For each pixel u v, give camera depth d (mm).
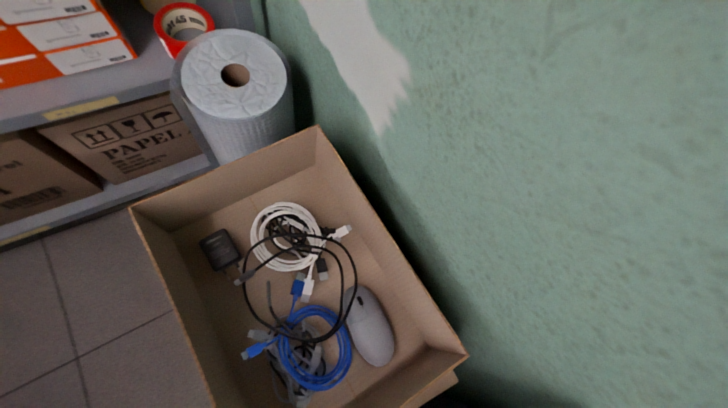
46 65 656
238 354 478
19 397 903
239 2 638
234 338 484
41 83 675
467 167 329
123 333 961
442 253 453
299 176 576
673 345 235
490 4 239
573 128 223
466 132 309
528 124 250
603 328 275
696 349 224
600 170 220
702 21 161
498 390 487
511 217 305
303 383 434
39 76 666
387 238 442
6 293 972
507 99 256
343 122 577
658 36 173
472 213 353
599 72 199
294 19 584
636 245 223
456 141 327
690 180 186
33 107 658
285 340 447
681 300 217
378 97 428
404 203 492
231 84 606
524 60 233
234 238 530
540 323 338
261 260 498
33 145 763
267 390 468
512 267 335
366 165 564
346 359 478
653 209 206
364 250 544
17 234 929
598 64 198
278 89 565
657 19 171
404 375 464
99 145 839
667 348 239
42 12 586
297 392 463
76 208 960
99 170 910
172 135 918
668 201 198
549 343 340
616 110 199
